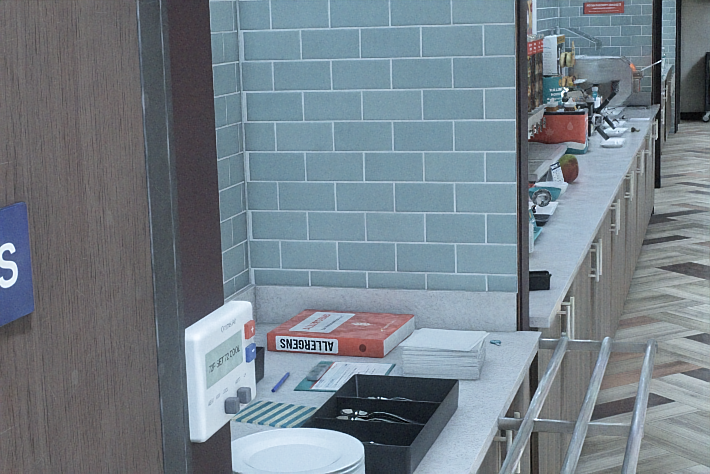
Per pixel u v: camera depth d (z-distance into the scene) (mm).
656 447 4908
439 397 2654
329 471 1964
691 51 17739
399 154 3258
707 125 17009
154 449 1078
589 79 9599
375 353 3040
